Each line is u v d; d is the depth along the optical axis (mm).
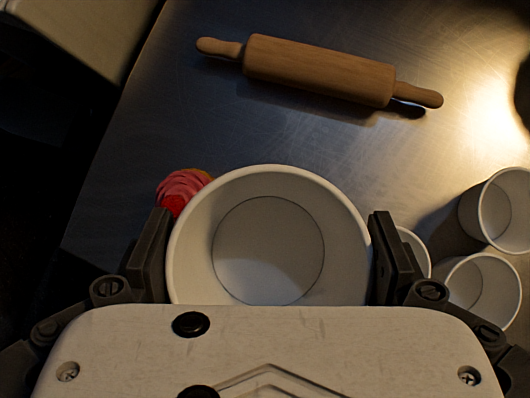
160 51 429
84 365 82
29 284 1300
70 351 85
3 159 1323
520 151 406
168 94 427
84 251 425
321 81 383
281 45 382
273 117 421
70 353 84
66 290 1292
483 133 409
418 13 417
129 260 132
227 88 424
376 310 98
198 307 98
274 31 424
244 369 82
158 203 368
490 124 409
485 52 412
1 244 1312
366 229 152
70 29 391
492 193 400
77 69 773
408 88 385
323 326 94
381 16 419
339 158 416
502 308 350
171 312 96
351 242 167
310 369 83
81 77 747
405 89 384
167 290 148
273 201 217
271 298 216
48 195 1307
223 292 210
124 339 88
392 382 80
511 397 99
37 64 765
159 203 368
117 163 427
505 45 411
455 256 390
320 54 379
